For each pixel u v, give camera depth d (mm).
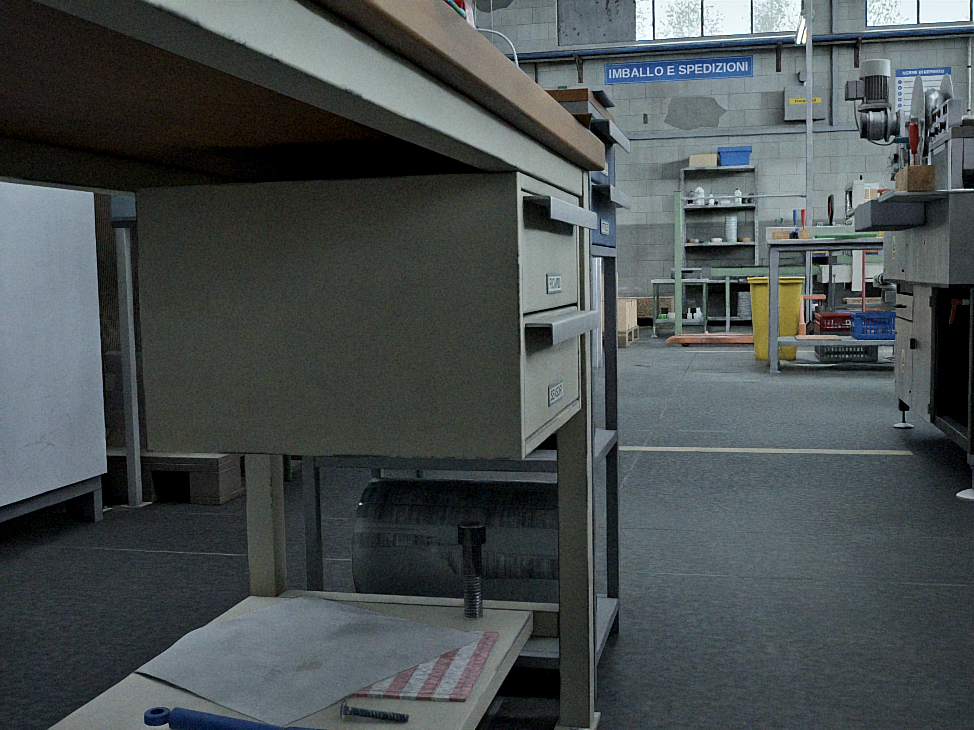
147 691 1294
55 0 400
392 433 1160
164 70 745
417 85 748
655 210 13353
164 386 1217
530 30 13509
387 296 1148
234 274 1185
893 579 2316
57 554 2668
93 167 1204
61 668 1875
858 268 10324
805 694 1700
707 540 2692
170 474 3379
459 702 1246
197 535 2847
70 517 3089
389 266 1144
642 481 3467
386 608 1606
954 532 2712
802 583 2304
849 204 11109
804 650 1898
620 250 13494
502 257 1116
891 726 1571
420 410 1150
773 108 12930
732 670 1811
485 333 1127
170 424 1219
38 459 2739
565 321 1221
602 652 1913
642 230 13411
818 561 2475
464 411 1139
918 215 3440
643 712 1646
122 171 1262
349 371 1165
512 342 1121
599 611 1923
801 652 1888
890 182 12702
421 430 1152
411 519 1814
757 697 1693
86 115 937
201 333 1201
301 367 1177
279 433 1190
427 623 1534
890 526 2792
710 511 3015
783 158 12954
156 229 1202
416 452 1155
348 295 1157
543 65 13510
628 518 2951
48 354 2780
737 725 1590
